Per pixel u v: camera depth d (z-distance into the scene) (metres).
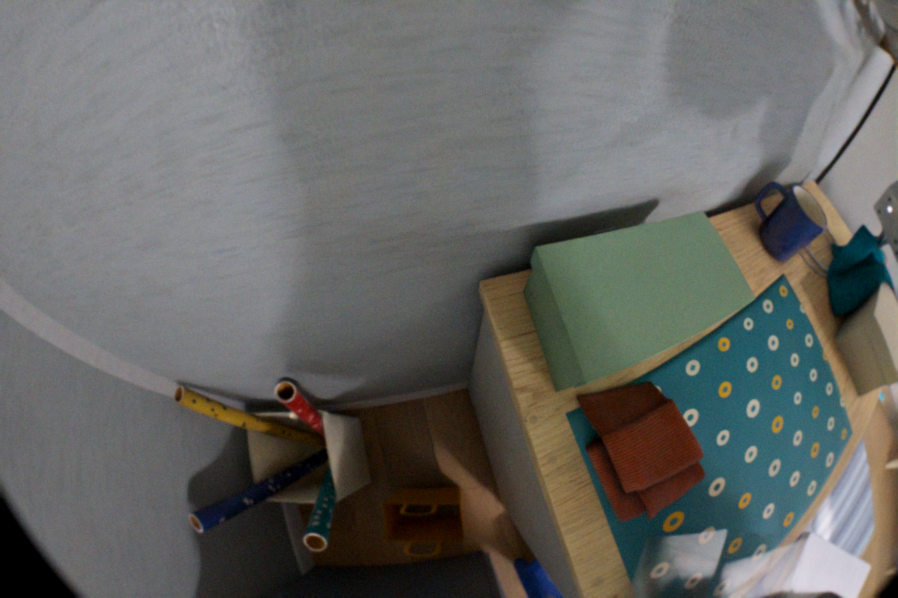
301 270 0.236
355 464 0.702
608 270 0.222
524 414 0.221
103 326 0.206
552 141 0.200
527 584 0.443
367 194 0.193
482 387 0.548
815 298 0.280
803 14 0.132
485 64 0.144
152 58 0.077
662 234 0.246
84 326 0.190
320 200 0.184
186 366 0.364
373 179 0.184
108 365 0.253
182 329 0.262
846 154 0.424
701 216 0.262
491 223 0.256
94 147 0.084
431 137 0.172
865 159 0.364
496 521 0.710
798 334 0.249
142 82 0.082
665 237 0.244
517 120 0.179
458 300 0.366
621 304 0.205
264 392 0.582
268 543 0.423
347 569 0.517
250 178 0.152
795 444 0.163
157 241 0.156
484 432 0.744
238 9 0.084
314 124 0.142
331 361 0.455
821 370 0.211
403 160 0.180
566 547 0.147
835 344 0.229
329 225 0.204
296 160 0.155
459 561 0.574
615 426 0.197
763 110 0.230
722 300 0.206
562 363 0.213
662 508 0.152
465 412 0.956
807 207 0.294
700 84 0.186
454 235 0.256
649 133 0.218
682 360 0.245
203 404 0.437
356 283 0.275
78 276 0.135
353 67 0.126
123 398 0.259
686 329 0.191
